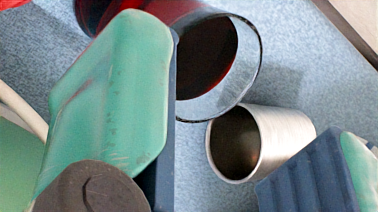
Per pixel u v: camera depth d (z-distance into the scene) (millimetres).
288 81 502
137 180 116
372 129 576
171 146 118
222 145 491
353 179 148
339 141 155
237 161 492
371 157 158
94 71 130
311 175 155
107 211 98
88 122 118
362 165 152
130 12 134
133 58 127
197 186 509
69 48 403
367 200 145
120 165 108
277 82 497
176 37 139
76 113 122
